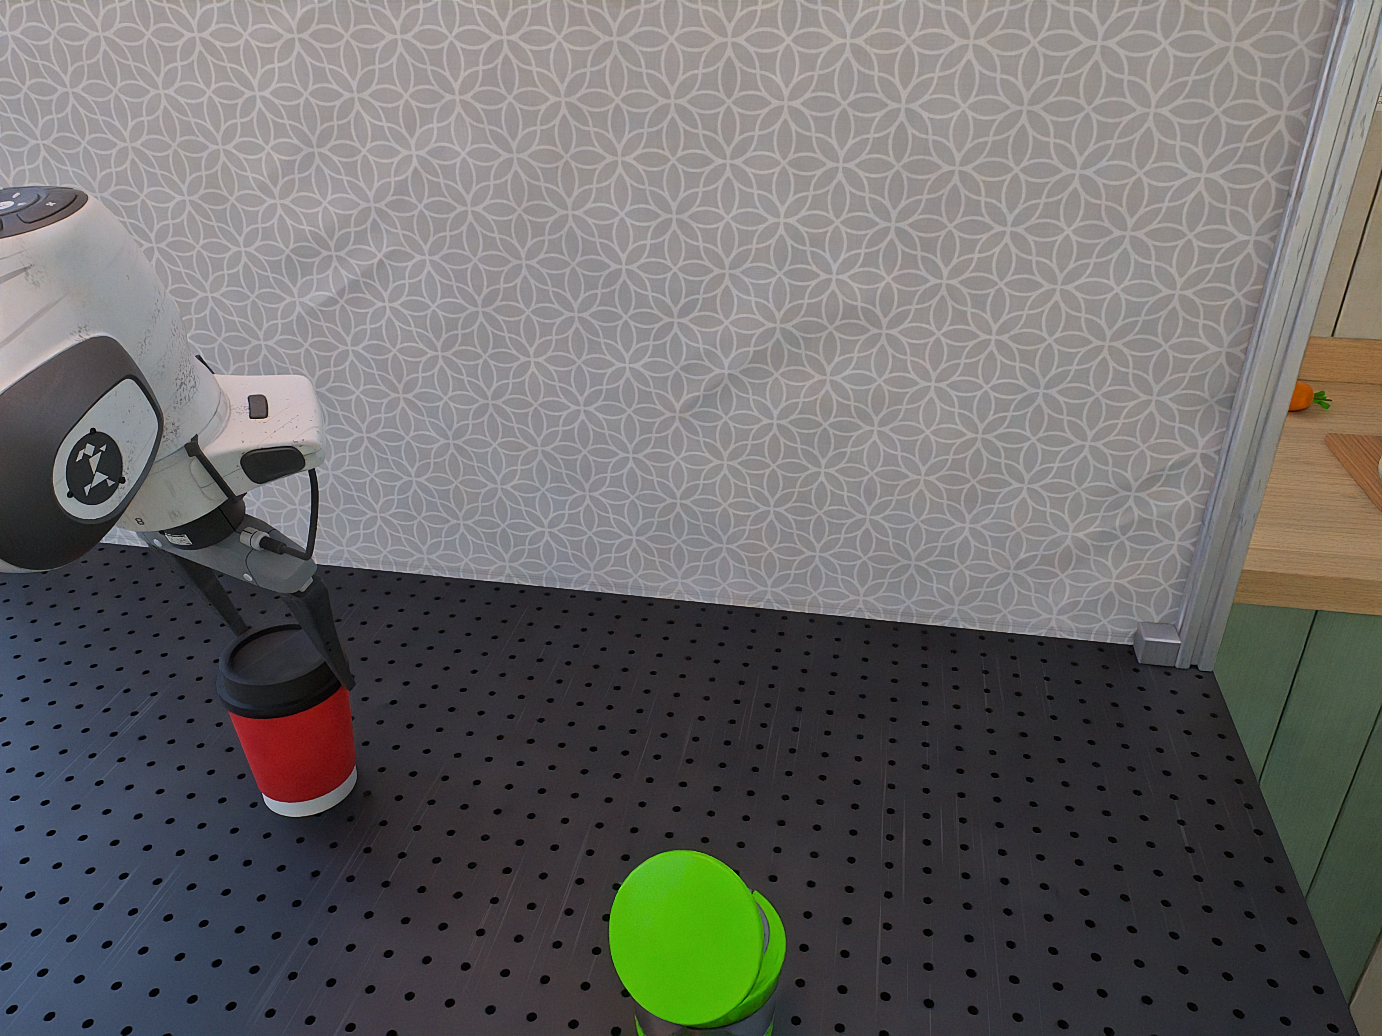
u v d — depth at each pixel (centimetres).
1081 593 90.9
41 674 89.8
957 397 84.6
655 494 94.1
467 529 99.8
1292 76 69.7
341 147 84.2
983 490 88.0
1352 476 119.3
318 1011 61.4
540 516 97.5
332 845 73.0
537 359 89.9
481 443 95.0
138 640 94.0
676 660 90.9
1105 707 85.0
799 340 84.7
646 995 54.0
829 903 68.0
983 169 76.0
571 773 78.7
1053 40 71.3
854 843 72.5
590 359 89.0
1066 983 62.7
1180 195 74.4
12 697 87.1
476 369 91.5
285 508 102.7
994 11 71.1
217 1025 60.7
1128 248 76.7
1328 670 108.3
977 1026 60.3
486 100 80.3
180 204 89.2
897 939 65.5
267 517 103.6
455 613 97.4
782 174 78.8
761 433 89.3
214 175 87.4
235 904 68.3
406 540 101.8
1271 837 72.7
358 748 81.3
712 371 87.4
